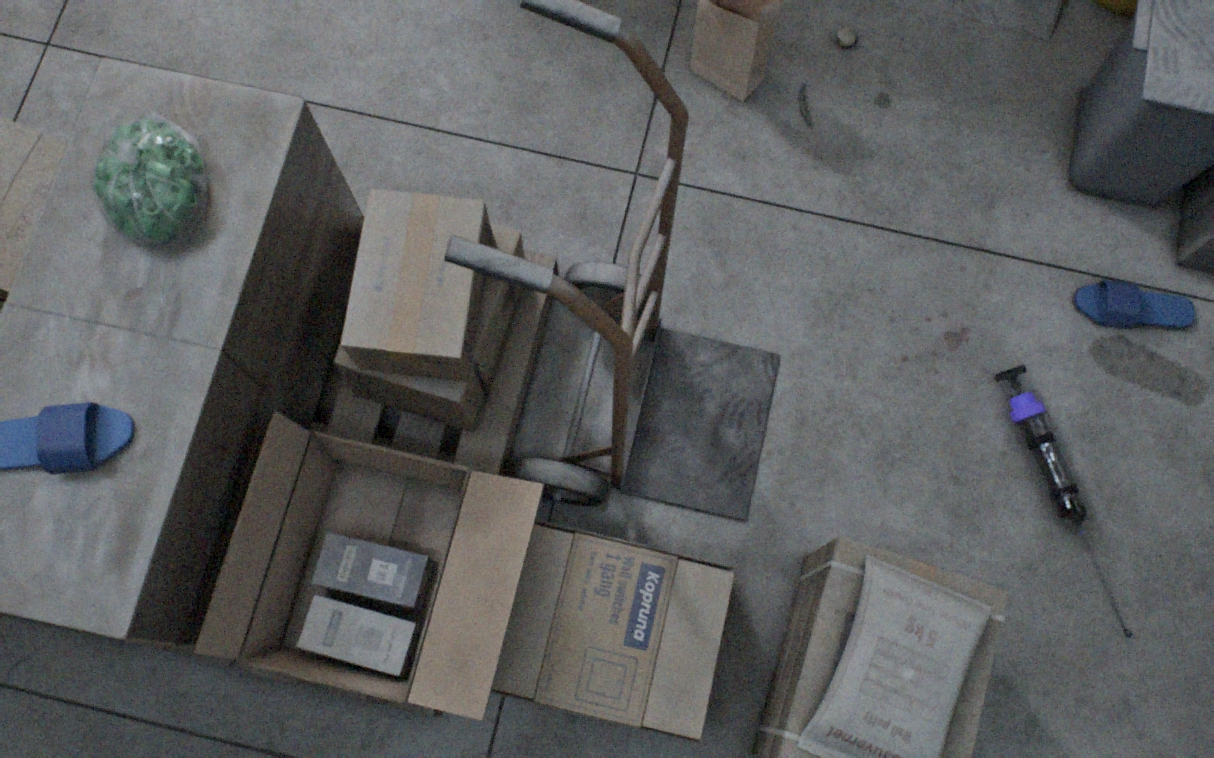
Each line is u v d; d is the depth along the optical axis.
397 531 2.189
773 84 2.629
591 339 2.446
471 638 1.896
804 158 2.576
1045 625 2.287
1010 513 2.351
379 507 2.202
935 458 2.382
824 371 2.433
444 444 2.376
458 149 2.570
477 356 2.057
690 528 2.333
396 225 1.947
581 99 2.611
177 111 1.846
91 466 1.644
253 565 1.904
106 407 1.688
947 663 1.874
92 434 1.675
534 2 1.316
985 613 1.945
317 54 2.634
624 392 1.610
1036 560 2.324
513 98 2.609
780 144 2.585
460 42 2.649
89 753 2.193
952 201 2.551
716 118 2.602
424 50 2.641
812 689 1.926
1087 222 2.541
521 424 2.390
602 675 2.008
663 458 2.368
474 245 1.229
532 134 2.583
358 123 2.585
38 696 2.222
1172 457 2.390
